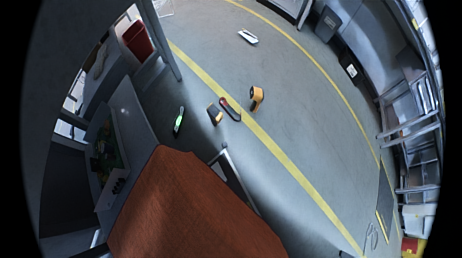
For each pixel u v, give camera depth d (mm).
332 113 653
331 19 697
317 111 645
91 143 201
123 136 242
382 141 631
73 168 175
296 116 621
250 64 710
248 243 231
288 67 732
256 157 546
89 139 190
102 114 221
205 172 423
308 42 881
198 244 189
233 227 253
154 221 192
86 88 293
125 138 241
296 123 608
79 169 213
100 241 205
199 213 207
